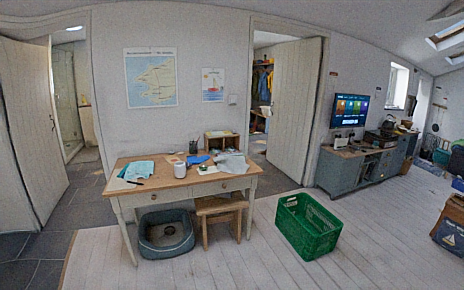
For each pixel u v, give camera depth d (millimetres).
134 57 1351
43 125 1797
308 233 1409
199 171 1373
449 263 1134
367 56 2183
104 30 1203
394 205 2103
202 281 1298
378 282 1174
